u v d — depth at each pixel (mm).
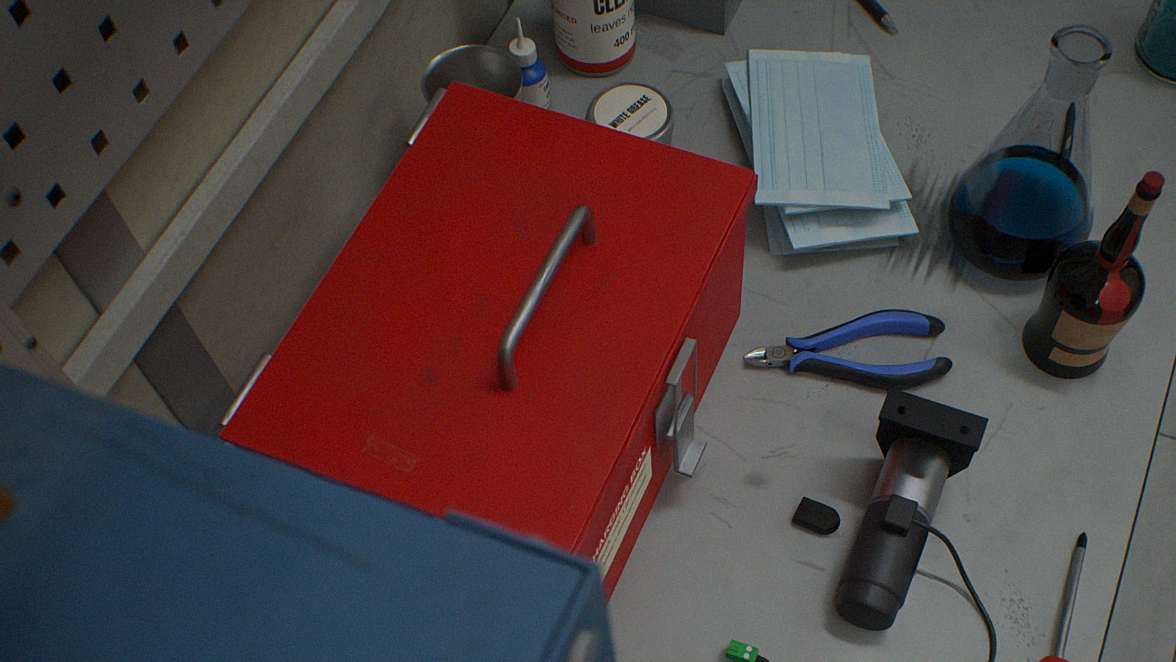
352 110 816
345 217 854
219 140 693
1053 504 772
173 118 650
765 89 884
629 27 909
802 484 776
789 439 791
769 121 865
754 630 731
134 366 689
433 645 275
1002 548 758
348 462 613
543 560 285
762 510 768
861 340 827
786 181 833
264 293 789
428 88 820
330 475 610
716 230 683
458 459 615
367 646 274
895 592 703
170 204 671
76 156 568
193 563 283
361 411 627
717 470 780
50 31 529
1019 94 931
